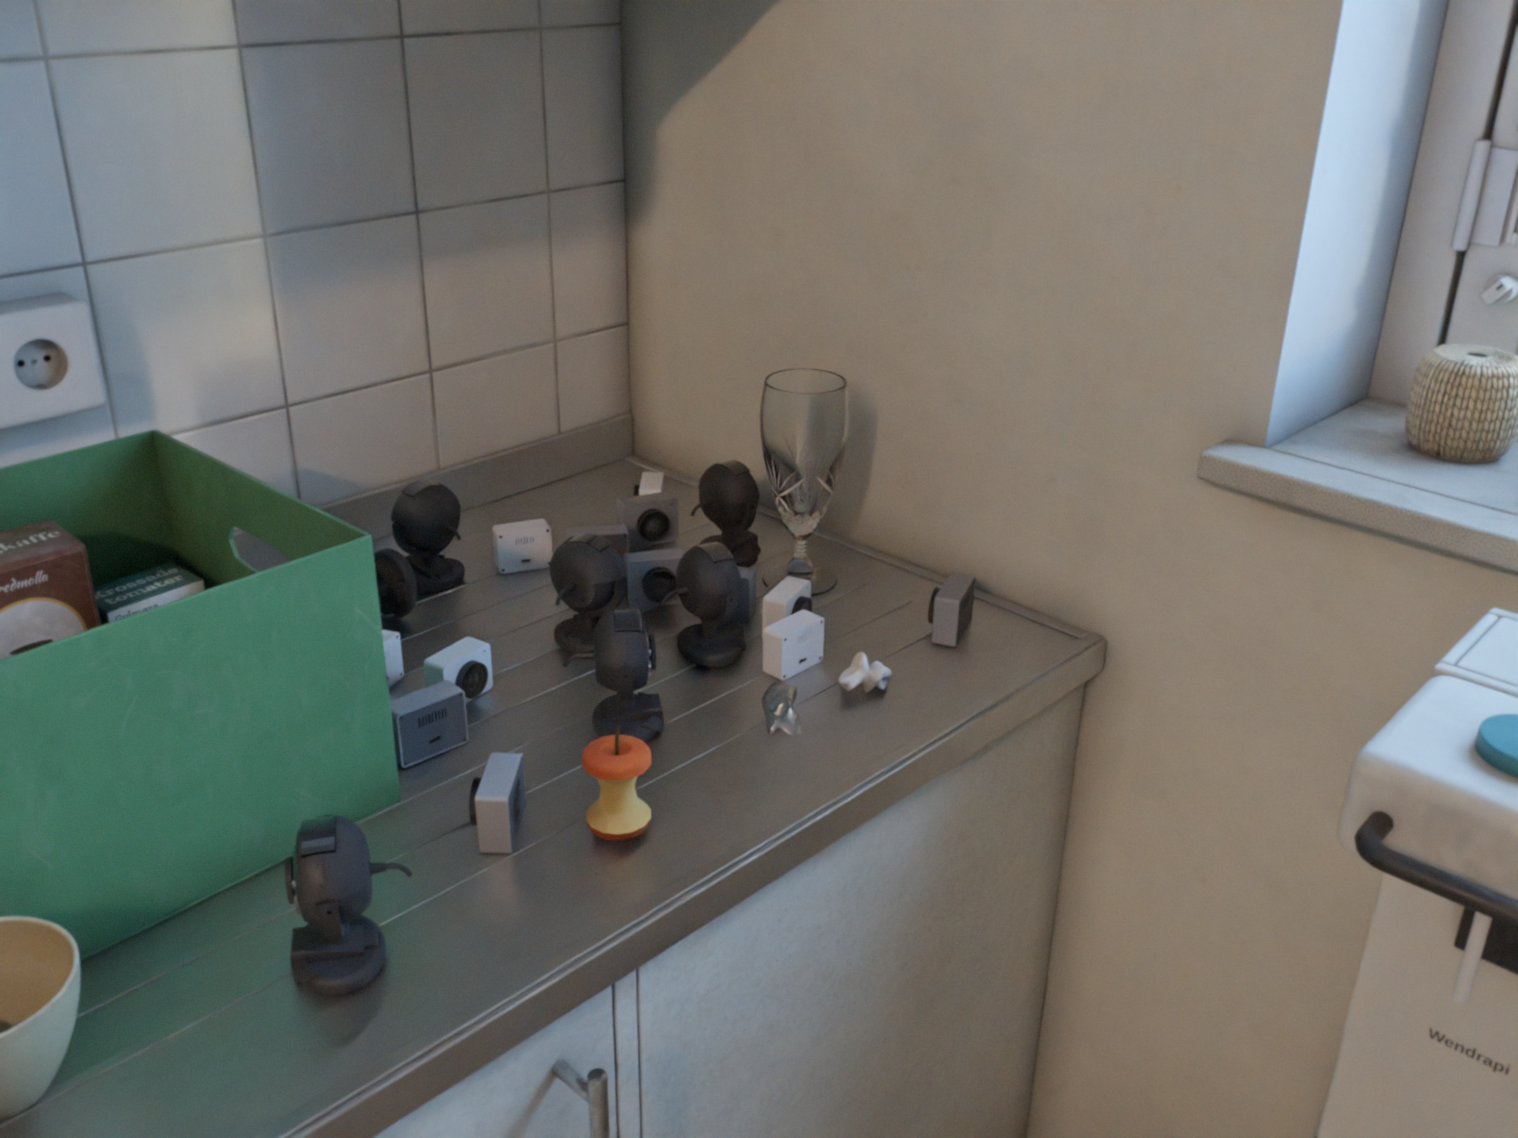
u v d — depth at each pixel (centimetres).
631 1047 90.8
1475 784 67.5
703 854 91.8
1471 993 84.5
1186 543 111.5
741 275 137.3
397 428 134.2
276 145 117.1
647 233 145.0
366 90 121.4
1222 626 111.5
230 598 81.9
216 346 118.7
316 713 89.0
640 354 151.5
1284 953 116.5
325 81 118.5
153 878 83.7
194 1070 74.4
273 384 123.5
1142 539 114.2
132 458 104.1
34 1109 71.8
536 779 99.4
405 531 122.4
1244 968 119.8
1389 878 85.8
